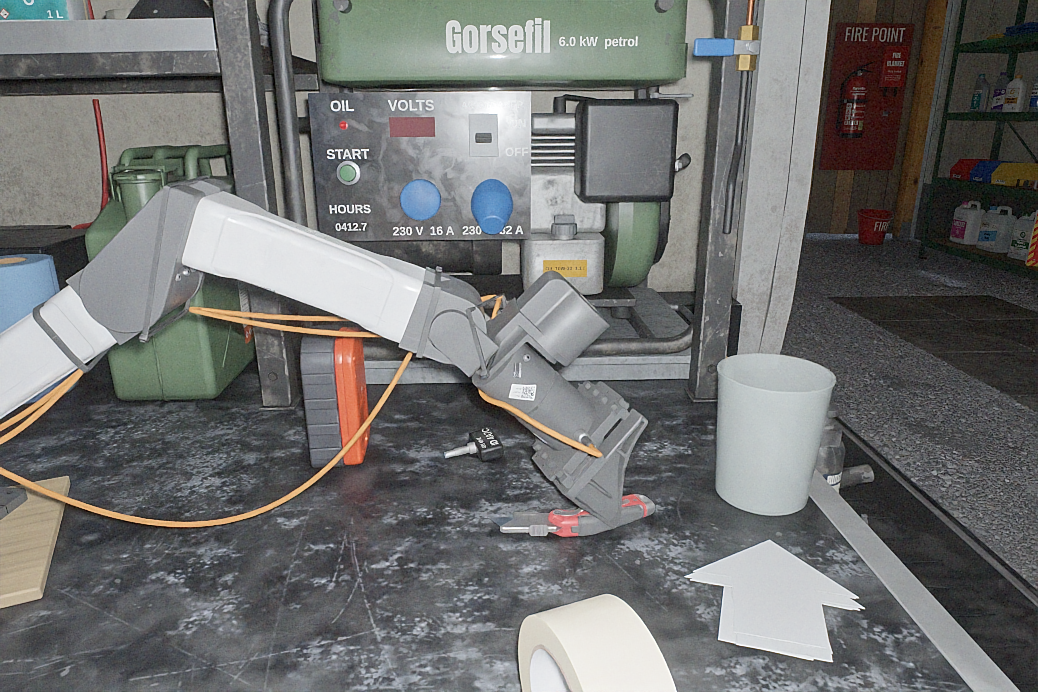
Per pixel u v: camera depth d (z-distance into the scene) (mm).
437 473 781
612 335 1109
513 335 590
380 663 507
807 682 486
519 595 580
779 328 1538
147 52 807
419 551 640
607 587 589
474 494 737
